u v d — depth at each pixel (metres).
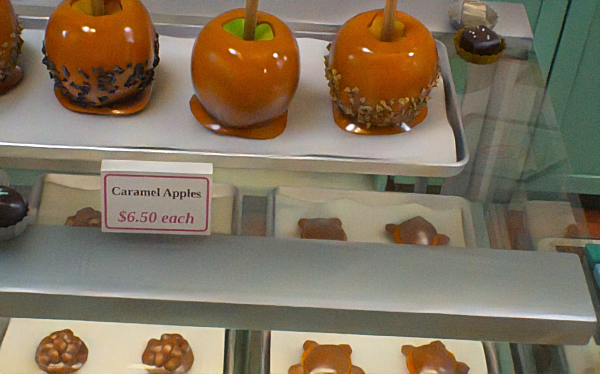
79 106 0.744
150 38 0.729
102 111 0.742
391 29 0.726
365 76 0.715
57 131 0.728
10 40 0.730
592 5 2.227
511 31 0.872
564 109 2.401
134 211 0.660
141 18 0.724
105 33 0.706
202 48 0.711
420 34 0.727
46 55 0.730
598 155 2.496
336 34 0.741
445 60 0.806
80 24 0.706
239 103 0.709
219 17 0.722
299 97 0.777
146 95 0.757
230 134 0.736
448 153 0.732
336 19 0.866
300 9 0.873
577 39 2.281
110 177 0.648
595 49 2.306
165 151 0.703
